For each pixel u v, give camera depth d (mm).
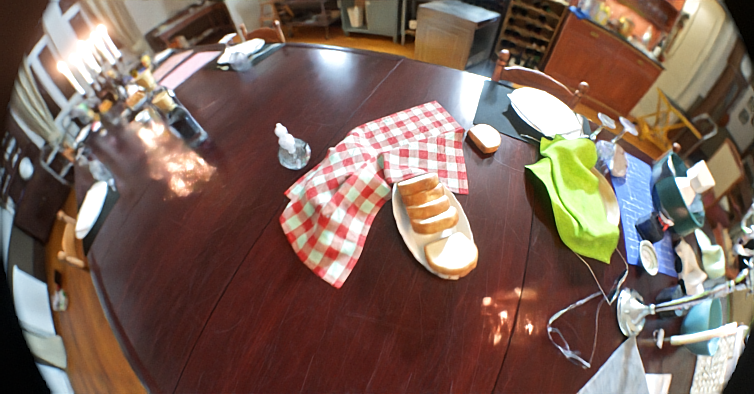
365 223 422
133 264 358
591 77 1623
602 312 305
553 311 322
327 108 614
